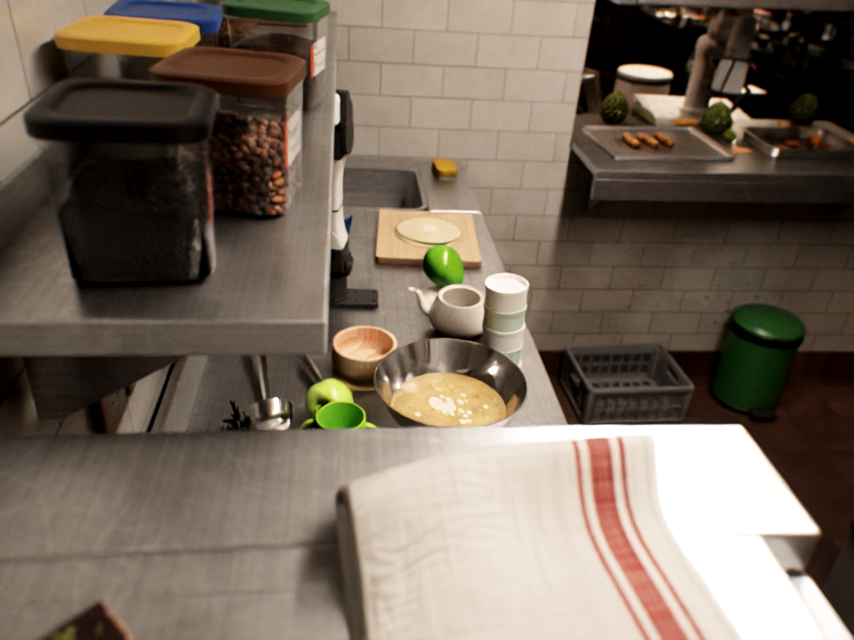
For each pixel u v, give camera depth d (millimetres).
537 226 2678
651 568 443
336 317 1565
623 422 2763
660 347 2963
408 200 2439
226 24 1092
